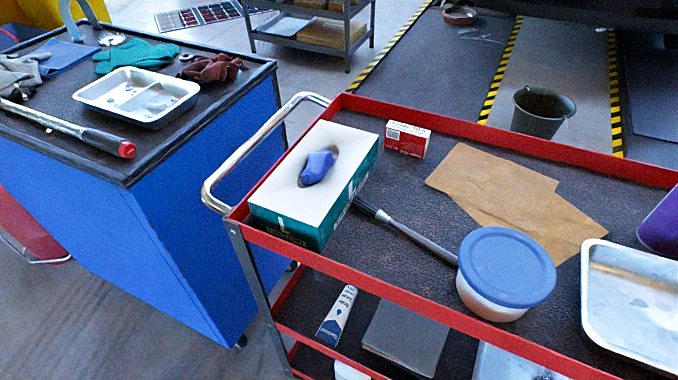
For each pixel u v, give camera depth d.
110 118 0.751
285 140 1.060
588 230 0.584
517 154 0.721
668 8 1.898
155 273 0.932
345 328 0.850
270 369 1.265
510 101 2.399
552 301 0.503
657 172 0.637
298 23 3.060
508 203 0.628
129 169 0.621
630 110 2.211
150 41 1.016
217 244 0.912
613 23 2.084
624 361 0.446
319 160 0.584
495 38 3.124
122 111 0.705
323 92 2.544
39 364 1.299
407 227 0.583
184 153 0.717
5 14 2.633
